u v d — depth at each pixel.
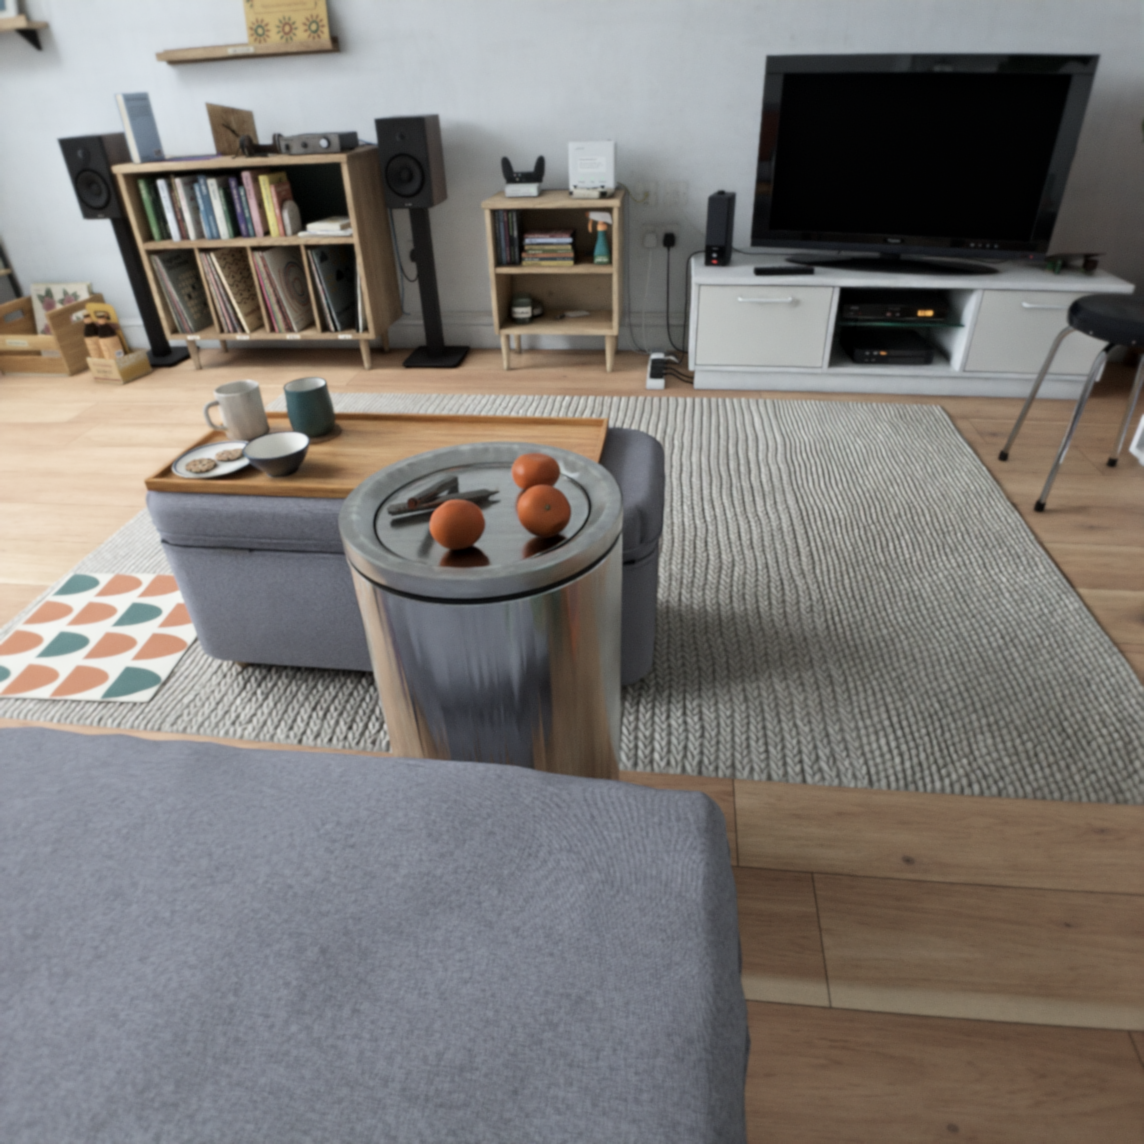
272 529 1.234
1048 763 1.238
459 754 0.813
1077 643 1.483
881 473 2.132
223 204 2.728
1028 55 2.124
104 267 3.235
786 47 2.498
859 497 2.011
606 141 2.610
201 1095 0.450
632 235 2.905
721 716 1.351
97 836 0.628
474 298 3.121
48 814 0.650
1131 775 1.208
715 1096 0.469
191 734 1.360
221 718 1.382
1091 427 2.383
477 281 3.080
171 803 0.658
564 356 3.097
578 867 0.603
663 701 1.387
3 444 2.534
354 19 2.605
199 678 1.479
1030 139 2.235
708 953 0.547
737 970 0.553
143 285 3.063
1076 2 2.314
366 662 1.385
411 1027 0.491
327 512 1.207
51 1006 0.502
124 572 1.811
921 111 2.287
